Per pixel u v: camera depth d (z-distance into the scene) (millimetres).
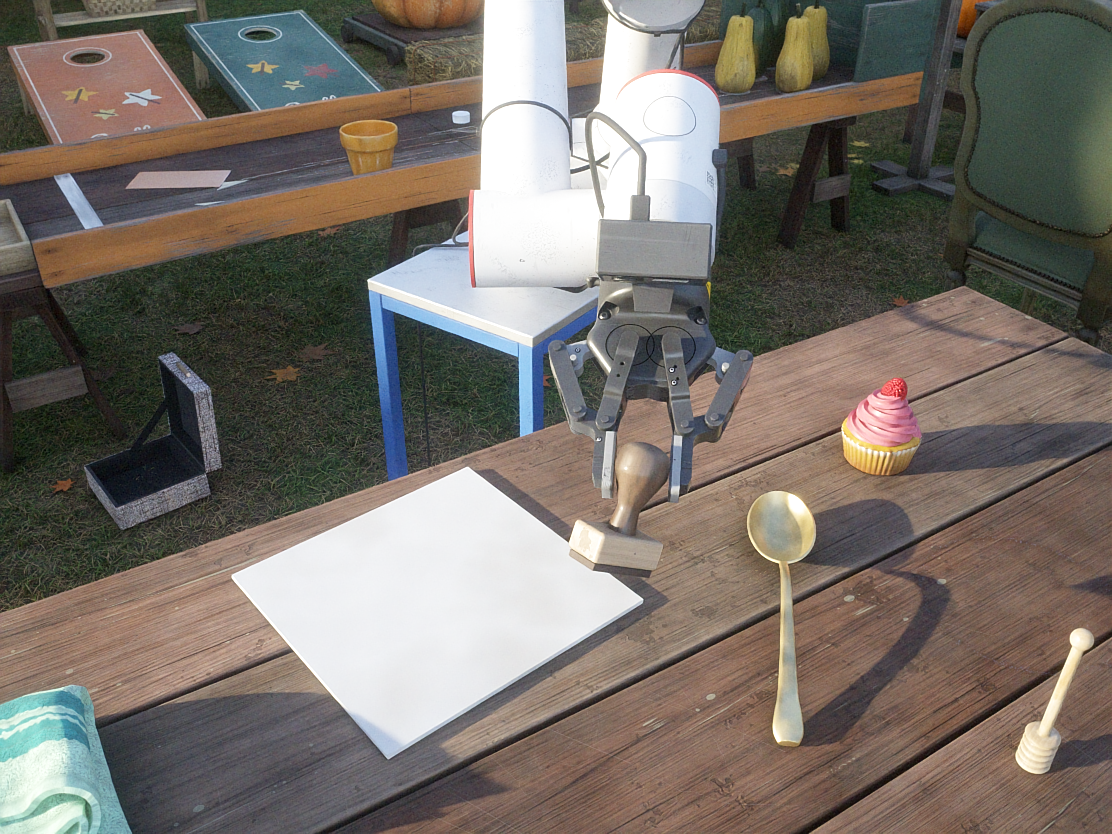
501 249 805
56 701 602
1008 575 764
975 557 781
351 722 644
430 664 679
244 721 643
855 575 764
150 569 763
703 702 660
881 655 695
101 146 2651
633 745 631
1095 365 1029
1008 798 597
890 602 739
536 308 1393
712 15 4846
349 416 2513
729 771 615
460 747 628
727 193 3831
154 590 744
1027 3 2077
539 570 759
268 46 4802
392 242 3192
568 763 620
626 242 593
